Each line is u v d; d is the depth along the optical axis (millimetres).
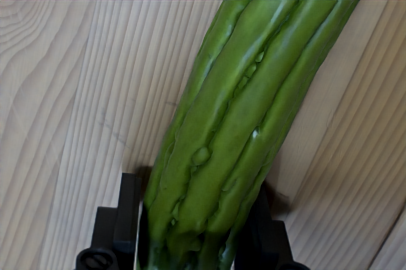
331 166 236
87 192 260
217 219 208
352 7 188
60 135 249
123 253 202
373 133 227
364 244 250
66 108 243
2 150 257
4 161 260
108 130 244
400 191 237
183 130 201
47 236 275
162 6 217
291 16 176
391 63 214
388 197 239
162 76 230
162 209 212
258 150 196
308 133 231
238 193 204
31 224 273
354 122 226
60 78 237
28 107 245
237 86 190
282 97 189
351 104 223
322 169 237
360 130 227
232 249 224
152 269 225
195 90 199
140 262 229
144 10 219
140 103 237
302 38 177
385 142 228
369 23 209
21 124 250
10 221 274
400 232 245
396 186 236
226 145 193
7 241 280
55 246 277
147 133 242
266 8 176
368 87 219
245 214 217
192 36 221
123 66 230
